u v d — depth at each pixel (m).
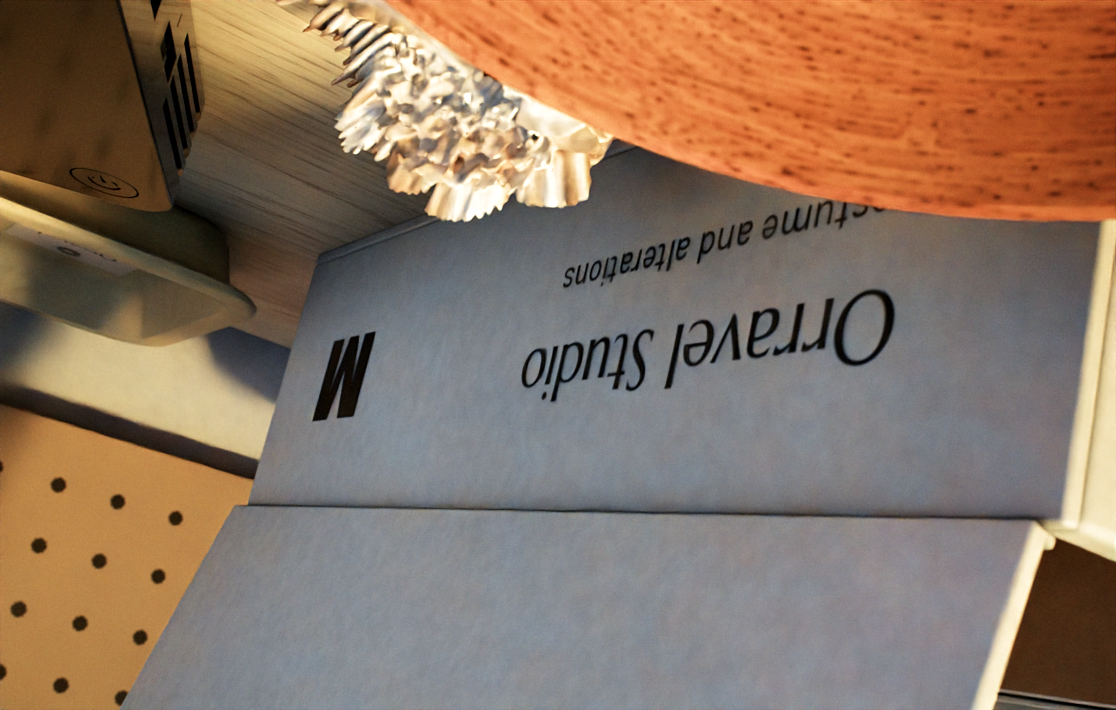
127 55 0.237
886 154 0.160
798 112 0.162
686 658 0.202
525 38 0.152
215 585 0.384
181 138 0.314
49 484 0.526
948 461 0.185
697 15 0.160
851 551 0.187
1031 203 0.154
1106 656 0.396
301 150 0.349
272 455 0.411
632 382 0.258
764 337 0.228
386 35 0.228
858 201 0.162
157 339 0.509
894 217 0.211
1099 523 0.170
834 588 0.186
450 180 0.216
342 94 0.307
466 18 0.147
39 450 0.525
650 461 0.244
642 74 0.159
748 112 0.162
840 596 0.184
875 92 0.161
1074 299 0.176
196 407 0.582
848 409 0.205
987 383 0.184
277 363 0.605
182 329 0.480
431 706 0.252
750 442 0.222
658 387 0.250
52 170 0.314
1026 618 0.423
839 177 0.161
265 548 0.369
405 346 0.354
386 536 0.311
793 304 0.225
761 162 0.162
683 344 0.248
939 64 0.159
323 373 0.398
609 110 0.158
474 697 0.242
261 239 0.437
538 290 0.302
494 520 0.275
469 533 0.280
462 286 0.336
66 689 0.524
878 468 0.196
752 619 0.195
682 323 0.250
